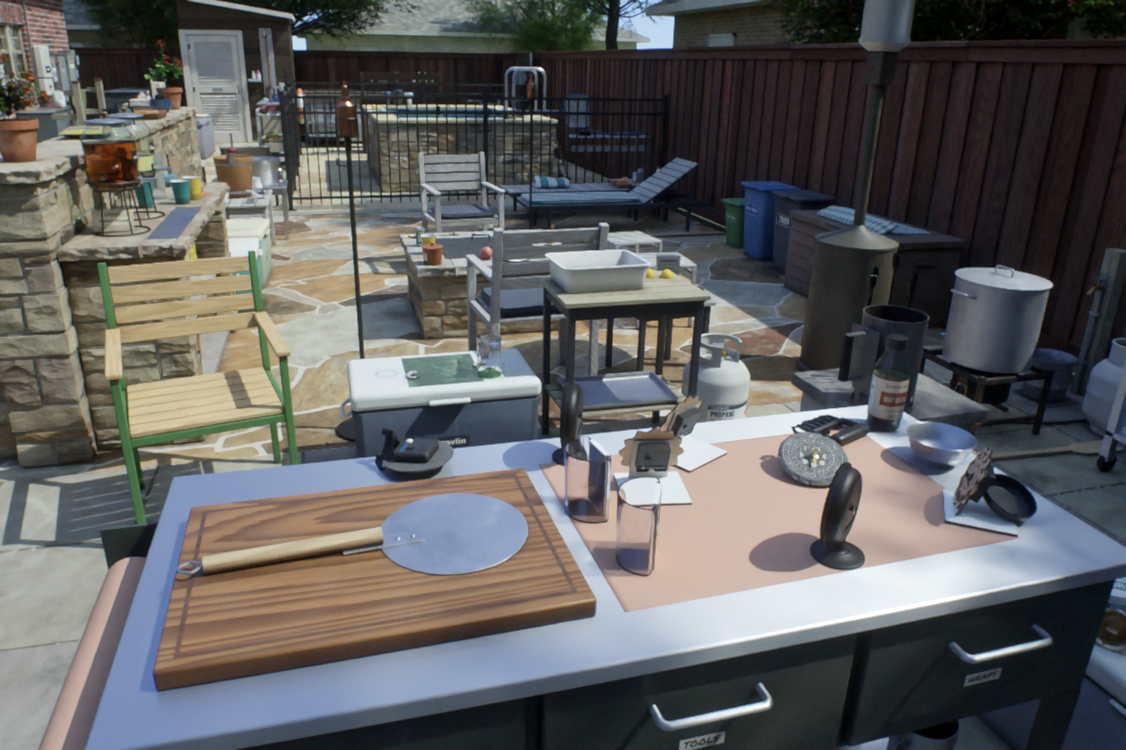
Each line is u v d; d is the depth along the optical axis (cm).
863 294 426.6
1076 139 456.2
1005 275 371.5
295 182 1044.1
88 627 122.3
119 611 124.4
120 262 324.5
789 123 745.1
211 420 277.1
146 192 398.8
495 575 114.6
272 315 539.1
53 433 330.1
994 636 123.9
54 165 310.2
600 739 108.0
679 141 975.5
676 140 987.2
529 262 380.8
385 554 118.6
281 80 1613.6
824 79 684.6
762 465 154.6
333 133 1608.2
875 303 430.0
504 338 504.4
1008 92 501.7
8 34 1137.7
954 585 119.3
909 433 159.5
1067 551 128.3
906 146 594.5
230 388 304.2
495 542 121.9
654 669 104.6
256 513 128.6
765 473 151.6
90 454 337.6
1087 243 455.2
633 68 1098.1
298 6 1750.8
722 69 858.1
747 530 132.7
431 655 103.1
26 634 236.3
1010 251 509.5
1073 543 130.5
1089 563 125.1
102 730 89.6
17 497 310.0
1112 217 440.5
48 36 1294.5
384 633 102.3
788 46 725.6
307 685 97.4
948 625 119.8
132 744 88.0
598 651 104.5
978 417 254.9
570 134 992.5
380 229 820.2
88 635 119.9
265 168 743.3
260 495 139.8
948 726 159.0
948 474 152.6
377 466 148.9
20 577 262.3
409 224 848.1
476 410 319.3
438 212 629.7
